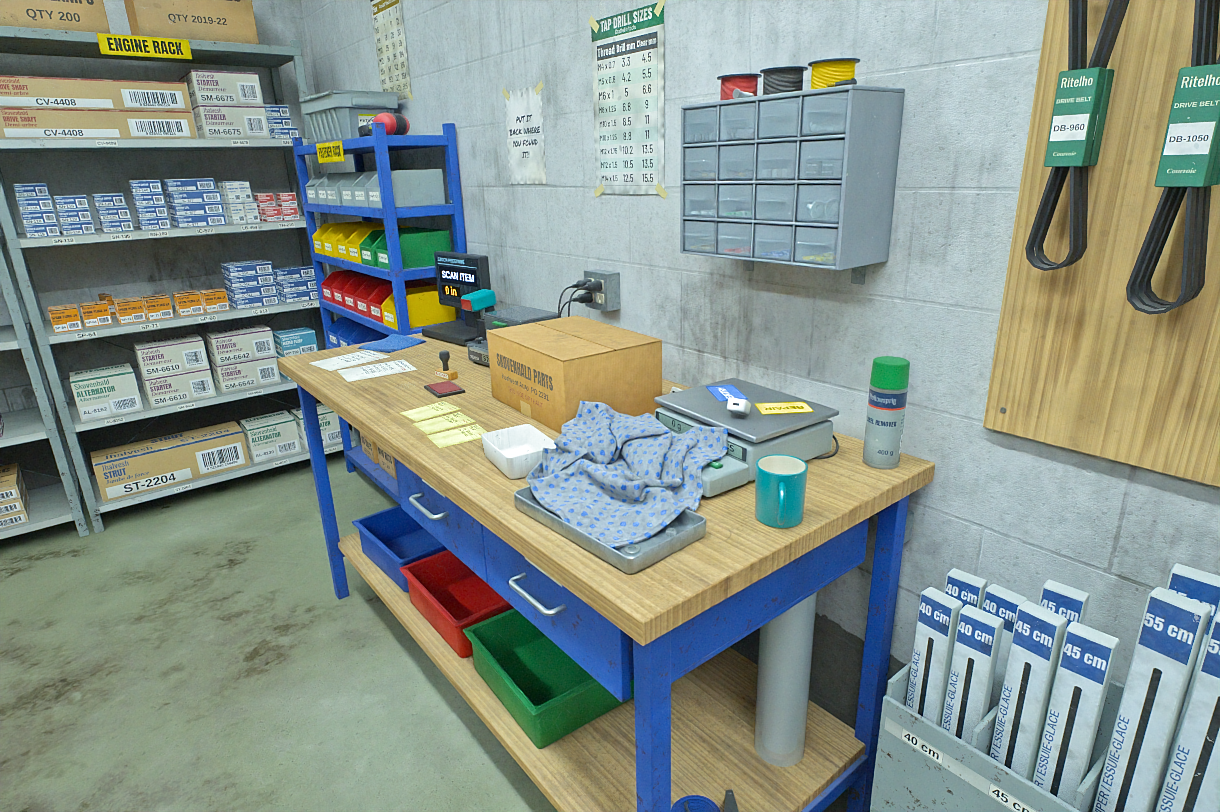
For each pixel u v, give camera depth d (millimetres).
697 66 1563
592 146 1914
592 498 1189
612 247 1943
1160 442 1015
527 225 2262
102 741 1894
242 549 2851
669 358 1859
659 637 962
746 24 1437
